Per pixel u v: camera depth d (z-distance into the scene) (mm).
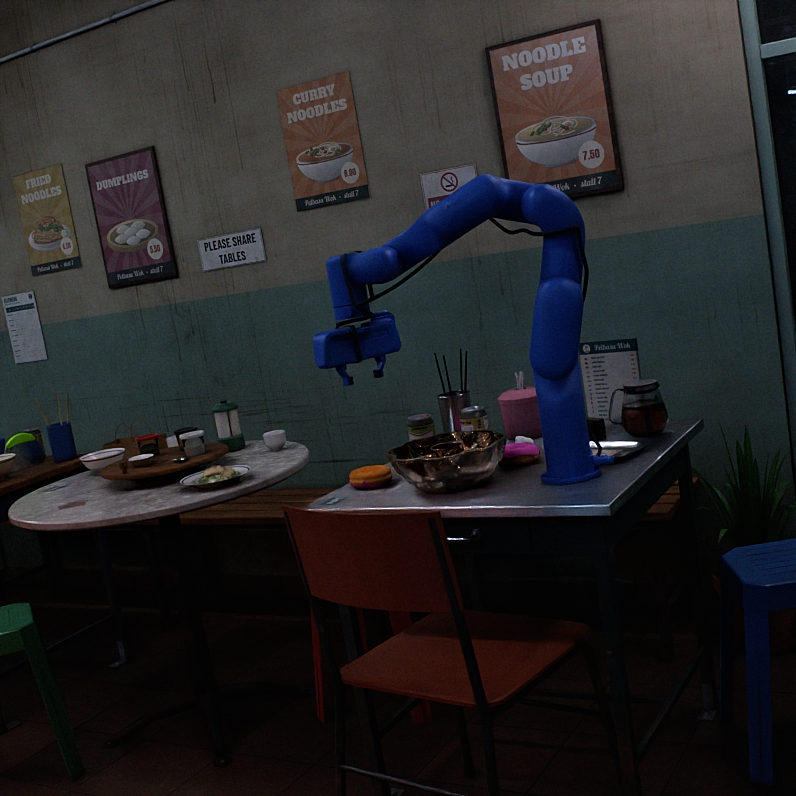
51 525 2635
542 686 2960
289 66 3579
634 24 2973
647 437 2447
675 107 2968
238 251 3853
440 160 3374
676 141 2987
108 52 3967
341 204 3595
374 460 3756
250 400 3981
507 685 1962
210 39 3719
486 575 3625
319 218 3652
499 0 3158
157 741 3020
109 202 4110
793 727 2483
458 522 2180
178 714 3188
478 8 3197
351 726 2915
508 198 2191
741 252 2964
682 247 3046
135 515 2577
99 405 4398
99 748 3033
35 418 4622
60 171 4220
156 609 4259
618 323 3195
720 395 3084
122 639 3713
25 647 2805
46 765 2974
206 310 3995
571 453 2154
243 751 2870
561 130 3139
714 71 2892
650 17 2946
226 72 3715
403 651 2217
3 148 4365
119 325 4241
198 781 2737
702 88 2918
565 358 2053
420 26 3306
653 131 3014
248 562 4166
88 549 4632
